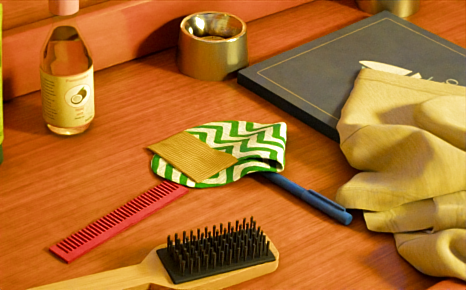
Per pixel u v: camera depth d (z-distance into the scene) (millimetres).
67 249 895
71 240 906
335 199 957
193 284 852
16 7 1063
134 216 936
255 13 1243
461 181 932
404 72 1139
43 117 1037
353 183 968
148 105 1091
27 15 1076
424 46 1188
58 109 1015
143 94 1108
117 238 915
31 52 1073
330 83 1114
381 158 988
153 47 1171
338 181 996
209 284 857
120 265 886
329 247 916
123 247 905
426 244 879
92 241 905
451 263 860
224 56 1124
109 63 1143
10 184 972
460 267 859
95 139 1037
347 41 1191
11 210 940
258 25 1243
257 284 874
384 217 937
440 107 1031
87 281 850
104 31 1118
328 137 1055
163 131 1053
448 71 1145
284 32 1232
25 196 958
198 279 858
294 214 952
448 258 864
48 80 1002
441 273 866
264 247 883
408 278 887
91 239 907
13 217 932
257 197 971
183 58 1140
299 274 886
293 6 1278
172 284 851
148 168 1001
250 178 994
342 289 873
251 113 1087
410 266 900
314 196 958
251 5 1233
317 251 911
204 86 1126
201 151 1019
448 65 1155
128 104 1091
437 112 1021
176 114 1079
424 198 938
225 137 1041
